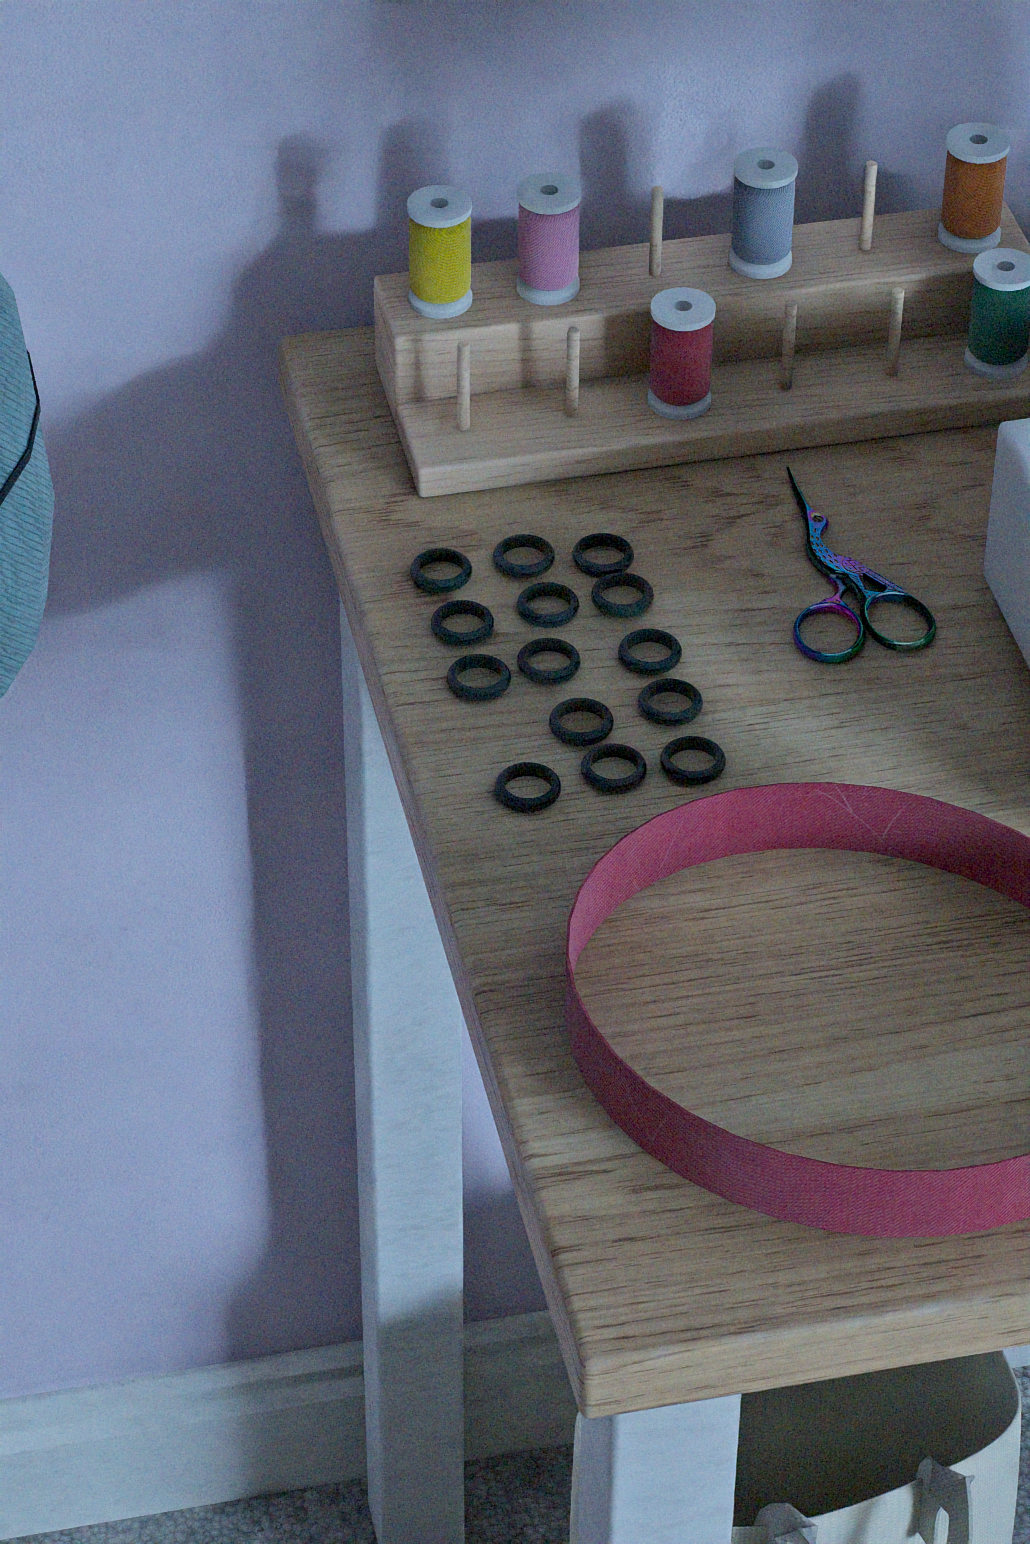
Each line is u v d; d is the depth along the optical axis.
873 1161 1.262
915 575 1.484
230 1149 1.937
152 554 1.683
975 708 1.427
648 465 1.530
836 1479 1.967
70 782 1.758
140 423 1.636
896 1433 1.936
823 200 1.636
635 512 1.512
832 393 1.546
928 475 1.530
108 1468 2.055
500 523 1.506
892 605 1.471
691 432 1.527
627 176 1.607
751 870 1.363
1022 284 1.525
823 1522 1.765
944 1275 1.227
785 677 1.440
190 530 1.679
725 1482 1.316
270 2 1.518
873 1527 1.787
